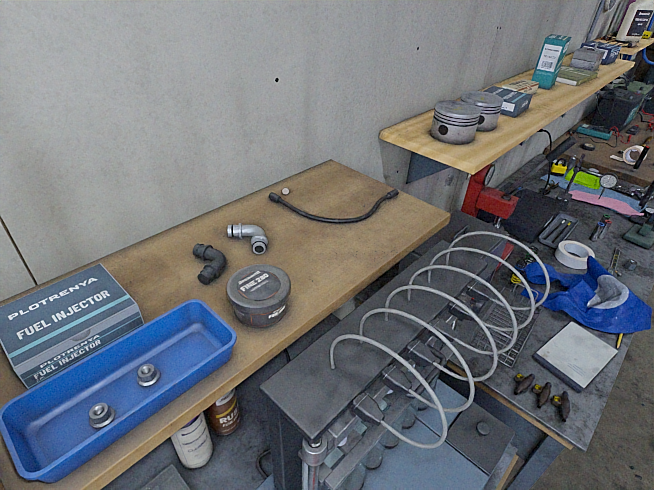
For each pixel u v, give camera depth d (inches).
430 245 40.00
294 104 26.78
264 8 21.96
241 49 22.06
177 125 21.29
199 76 20.97
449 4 34.86
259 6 21.68
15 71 15.32
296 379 16.96
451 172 52.37
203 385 15.58
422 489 25.54
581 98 47.00
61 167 18.05
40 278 19.56
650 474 65.77
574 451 68.42
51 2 15.19
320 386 16.74
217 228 23.91
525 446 40.46
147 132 20.26
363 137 34.31
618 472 65.86
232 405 31.23
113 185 20.19
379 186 28.88
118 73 18.05
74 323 15.50
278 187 28.13
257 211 25.57
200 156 23.21
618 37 73.78
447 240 40.80
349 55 28.54
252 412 34.56
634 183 75.80
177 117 21.09
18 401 13.34
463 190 58.88
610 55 60.48
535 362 40.06
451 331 19.46
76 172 18.62
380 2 28.43
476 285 22.03
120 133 19.30
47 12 15.23
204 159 23.50
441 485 25.78
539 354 40.48
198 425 27.98
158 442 14.29
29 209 17.84
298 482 22.89
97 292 16.87
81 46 16.54
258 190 27.68
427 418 29.43
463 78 43.03
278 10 22.66
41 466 12.83
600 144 87.13
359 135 33.76
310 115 28.37
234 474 30.49
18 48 15.08
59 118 17.13
